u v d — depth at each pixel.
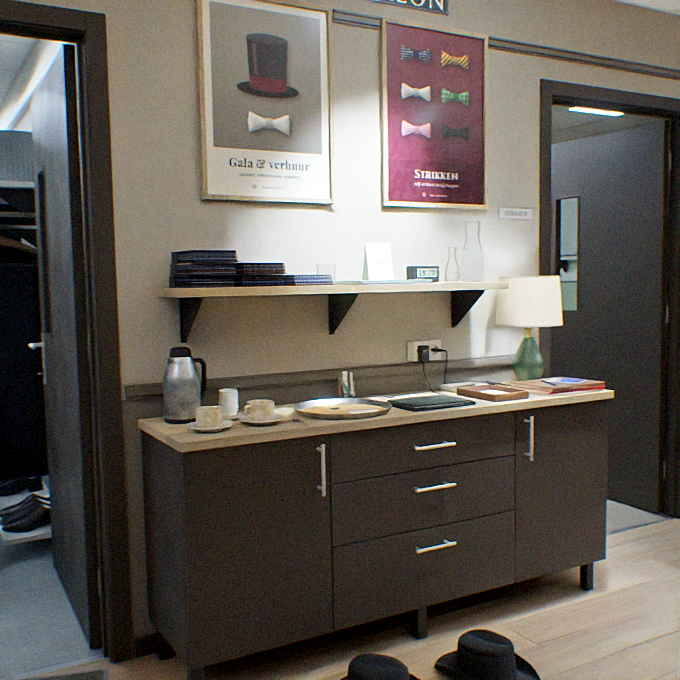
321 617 2.606
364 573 2.679
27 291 3.957
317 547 2.581
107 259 2.634
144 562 2.777
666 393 4.273
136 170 2.674
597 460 3.204
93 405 2.703
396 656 2.752
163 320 2.754
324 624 2.614
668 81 3.948
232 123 2.823
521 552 3.030
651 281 4.267
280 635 2.535
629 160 4.355
